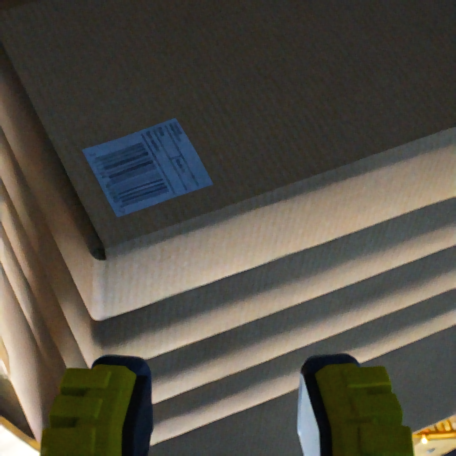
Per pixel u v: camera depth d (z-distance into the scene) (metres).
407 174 0.331
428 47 0.345
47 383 0.415
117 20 0.342
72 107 0.321
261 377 0.389
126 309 0.318
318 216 0.326
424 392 0.468
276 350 0.378
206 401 0.384
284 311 0.360
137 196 0.304
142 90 0.326
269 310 0.355
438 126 0.326
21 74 0.326
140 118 0.320
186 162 0.311
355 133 0.322
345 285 0.366
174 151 0.313
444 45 0.346
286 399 0.411
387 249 0.360
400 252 0.365
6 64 0.331
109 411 0.261
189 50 0.335
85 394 0.267
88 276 0.306
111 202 0.302
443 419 0.504
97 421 0.258
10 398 0.748
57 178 0.309
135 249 0.298
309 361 0.277
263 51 0.337
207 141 0.316
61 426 0.260
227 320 0.348
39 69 0.328
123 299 0.314
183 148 0.314
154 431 0.384
